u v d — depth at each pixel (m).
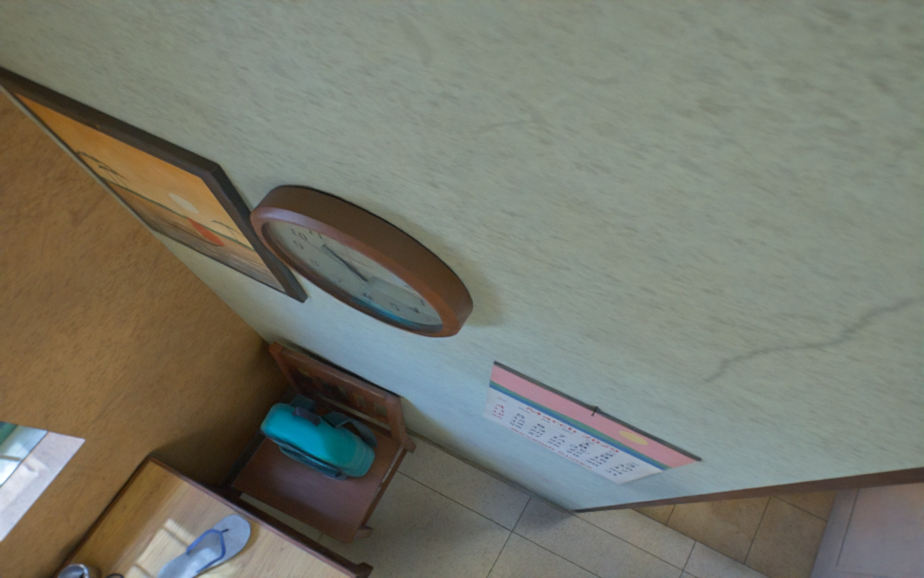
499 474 2.281
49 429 1.307
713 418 0.654
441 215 0.531
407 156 0.467
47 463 1.416
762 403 0.557
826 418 0.520
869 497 2.120
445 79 0.361
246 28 0.414
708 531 2.295
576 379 0.765
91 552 1.612
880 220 0.295
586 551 2.274
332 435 1.637
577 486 1.593
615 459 1.047
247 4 0.389
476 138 0.401
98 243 1.167
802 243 0.338
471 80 0.351
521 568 2.254
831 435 0.547
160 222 1.051
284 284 1.014
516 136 0.378
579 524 2.314
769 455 0.673
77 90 0.697
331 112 0.462
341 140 0.495
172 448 1.840
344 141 0.494
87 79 0.650
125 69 0.576
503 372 0.890
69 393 1.307
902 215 0.286
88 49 0.576
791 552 2.260
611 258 0.456
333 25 0.366
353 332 1.185
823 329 0.403
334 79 0.419
